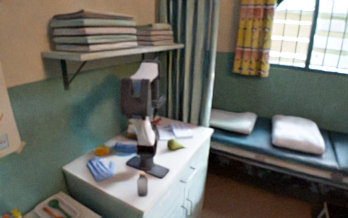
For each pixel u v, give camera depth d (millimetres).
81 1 828
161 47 997
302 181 1911
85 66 918
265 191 1923
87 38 641
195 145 1102
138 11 1154
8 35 615
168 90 1455
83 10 629
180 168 917
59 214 777
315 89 1637
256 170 2122
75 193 923
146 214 740
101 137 1091
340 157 1241
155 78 889
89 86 959
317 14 1484
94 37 666
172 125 1286
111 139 1147
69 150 924
